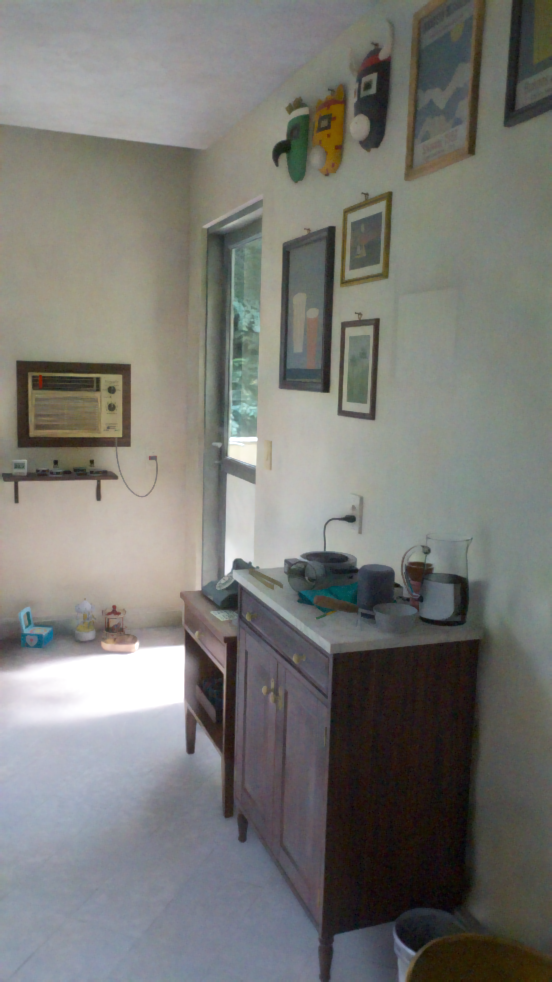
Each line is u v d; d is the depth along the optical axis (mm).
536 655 1826
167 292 4427
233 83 3147
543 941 1831
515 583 1889
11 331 4184
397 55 2328
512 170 1863
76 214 4210
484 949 1744
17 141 4065
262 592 2238
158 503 4581
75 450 4382
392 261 2381
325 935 1958
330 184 2759
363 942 2139
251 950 2097
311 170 2902
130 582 4592
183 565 4685
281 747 2172
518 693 1889
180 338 4488
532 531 1828
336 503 2777
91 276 4279
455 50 2048
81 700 3618
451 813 2035
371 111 2391
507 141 1878
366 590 2017
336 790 1909
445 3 2084
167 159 4326
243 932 2163
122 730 3333
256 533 3538
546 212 1760
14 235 4123
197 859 2476
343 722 1889
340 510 2749
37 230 4157
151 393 4477
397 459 2382
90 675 3911
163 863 2451
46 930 2150
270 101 3256
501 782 1958
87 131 3853
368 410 2527
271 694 2163
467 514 2060
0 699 3605
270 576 2411
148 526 4581
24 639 4265
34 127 3816
